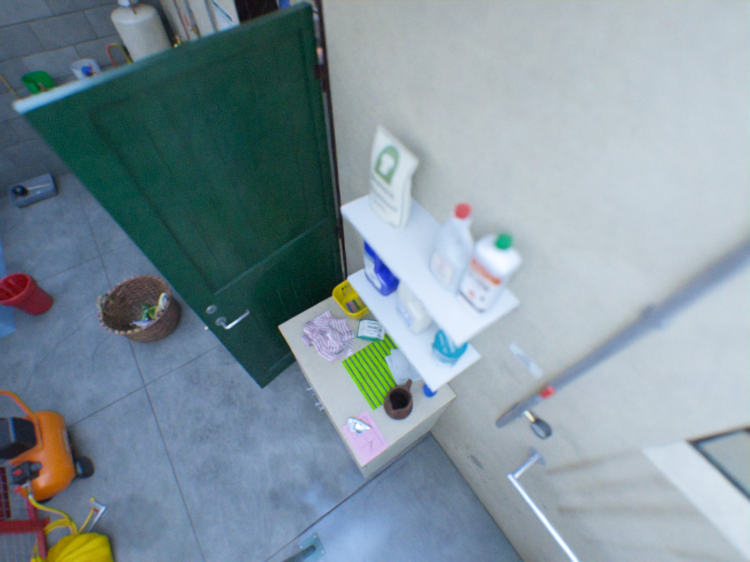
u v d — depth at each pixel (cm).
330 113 136.9
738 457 77.4
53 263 311.7
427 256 102.9
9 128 321.4
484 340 121.7
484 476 191.1
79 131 87.7
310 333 177.3
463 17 69.0
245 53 105.8
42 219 338.8
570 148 63.5
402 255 103.0
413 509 217.2
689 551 87.0
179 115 103.4
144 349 270.3
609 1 48.8
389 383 169.6
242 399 251.2
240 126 118.6
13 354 266.9
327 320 181.2
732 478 80.3
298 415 245.9
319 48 214.7
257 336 209.0
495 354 120.0
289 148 139.6
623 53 50.3
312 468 228.6
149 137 101.0
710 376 61.8
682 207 53.2
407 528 212.1
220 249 146.6
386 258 102.4
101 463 228.6
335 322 179.7
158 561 202.4
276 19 104.5
